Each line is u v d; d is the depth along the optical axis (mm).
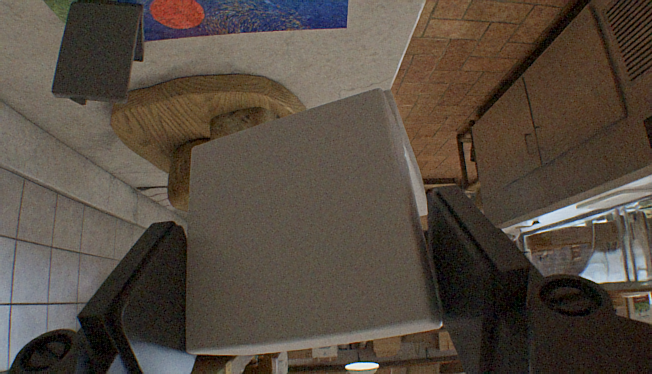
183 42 422
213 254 93
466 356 75
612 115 1378
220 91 486
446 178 4552
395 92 2481
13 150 529
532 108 1964
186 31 403
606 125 1416
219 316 86
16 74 440
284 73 502
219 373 922
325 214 88
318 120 99
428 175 4419
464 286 73
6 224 523
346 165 91
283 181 95
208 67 477
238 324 84
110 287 67
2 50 388
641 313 4816
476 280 65
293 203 92
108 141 686
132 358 64
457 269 76
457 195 88
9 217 532
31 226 588
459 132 3180
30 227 585
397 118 121
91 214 799
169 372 75
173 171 619
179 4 361
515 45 1980
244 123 522
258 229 92
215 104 510
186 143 629
